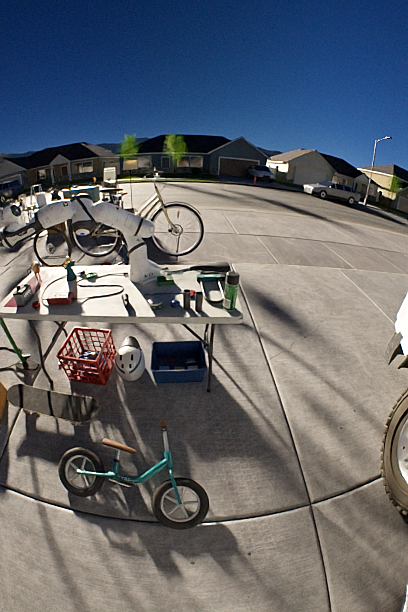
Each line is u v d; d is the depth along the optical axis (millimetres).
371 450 1092
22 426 1160
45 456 1032
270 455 1174
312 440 1234
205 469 1109
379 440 1140
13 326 2006
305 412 1422
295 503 898
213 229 4994
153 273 1404
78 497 871
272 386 1628
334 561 539
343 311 2496
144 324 2191
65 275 1426
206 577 570
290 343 2031
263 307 2512
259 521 833
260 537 753
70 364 1600
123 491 955
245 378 1695
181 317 1116
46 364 1660
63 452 1086
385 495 793
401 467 789
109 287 1323
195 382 1654
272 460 1145
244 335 2115
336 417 1360
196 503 934
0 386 1262
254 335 2118
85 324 2136
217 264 1512
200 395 1558
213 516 871
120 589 460
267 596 441
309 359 1858
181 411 1441
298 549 659
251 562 633
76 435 1203
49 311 1094
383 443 1113
